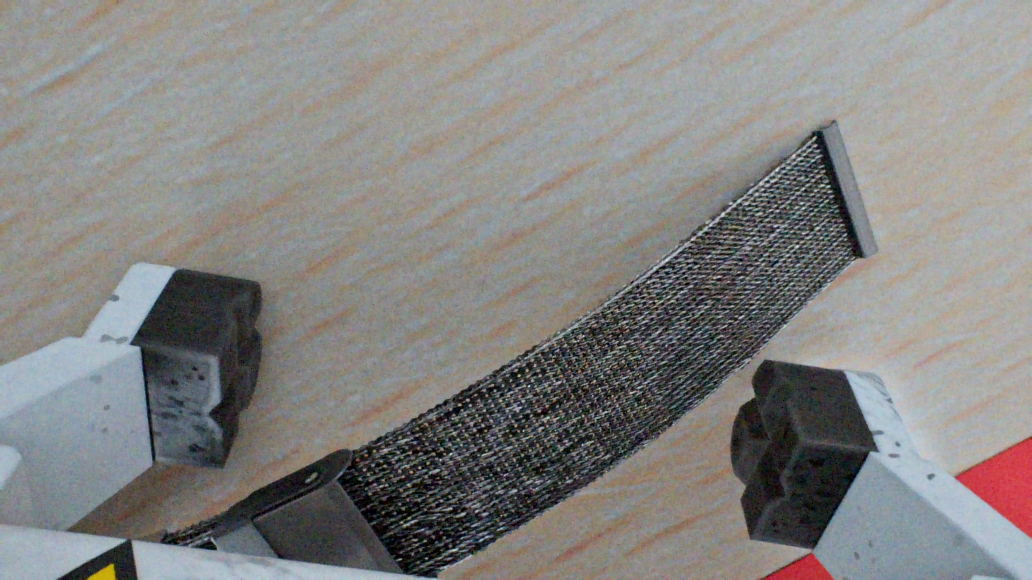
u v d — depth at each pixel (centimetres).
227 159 10.9
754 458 11.4
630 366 10.3
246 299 10.2
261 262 11.4
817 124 11.4
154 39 10.2
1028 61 11.3
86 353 9.0
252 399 12.2
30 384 8.4
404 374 12.3
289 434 12.5
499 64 10.7
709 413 13.0
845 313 12.5
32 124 10.5
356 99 10.7
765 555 14.2
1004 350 13.0
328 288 11.7
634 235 11.7
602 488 13.4
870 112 11.4
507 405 9.9
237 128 10.7
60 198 10.9
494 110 10.9
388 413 12.5
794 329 12.6
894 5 10.8
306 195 11.1
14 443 8.3
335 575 6.4
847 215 11.8
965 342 12.9
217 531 9.4
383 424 12.6
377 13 10.3
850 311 12.5
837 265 11.8
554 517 13.5
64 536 6.3
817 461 10.0
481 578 13.9
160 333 9.5
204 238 11.2
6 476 7.5
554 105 10.9
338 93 10.7
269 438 12.5
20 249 11.1
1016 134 11.7
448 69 10.7
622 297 10.1
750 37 10.8
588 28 10.6
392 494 9.9
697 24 10.7
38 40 10.1
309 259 11.5
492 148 11.1
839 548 10.5
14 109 10.4
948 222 12.1
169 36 10.2
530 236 11.6
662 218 11.7
